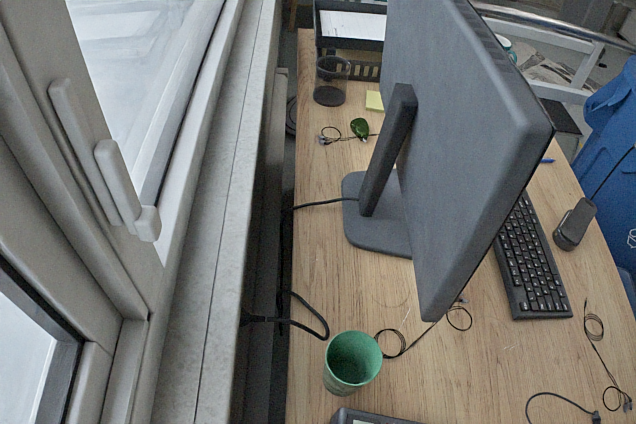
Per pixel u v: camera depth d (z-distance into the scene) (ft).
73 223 0.827
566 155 6.329
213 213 1.768
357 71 3.310
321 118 2.967
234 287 1.558
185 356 1.398
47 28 0.575
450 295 1.451
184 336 1.442
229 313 1.495
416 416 1.740
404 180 2.009
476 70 1.011
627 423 1.594
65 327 0.956
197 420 1.267
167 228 1.508
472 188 1.107
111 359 1.172
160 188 1.601
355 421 1.527
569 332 1.936
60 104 0.623
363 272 2.199
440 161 1.405
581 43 5.534
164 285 1.407
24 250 0.724
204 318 1.483
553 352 1.876
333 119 2.960
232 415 2.508
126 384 1.129
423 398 1.788
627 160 3.291
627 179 3.382
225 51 2.361
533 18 3.769
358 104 3.075
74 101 0.638
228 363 1.383
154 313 1.309
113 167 0.748
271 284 4.115
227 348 1.415
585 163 4.051
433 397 1.788
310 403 1.796
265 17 2.901
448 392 1.797
